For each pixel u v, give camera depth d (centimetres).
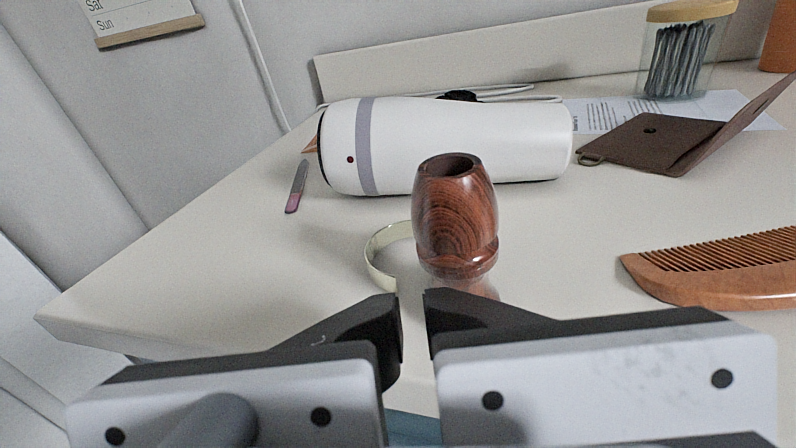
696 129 30.5
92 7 70.6
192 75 74.2
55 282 90.7
